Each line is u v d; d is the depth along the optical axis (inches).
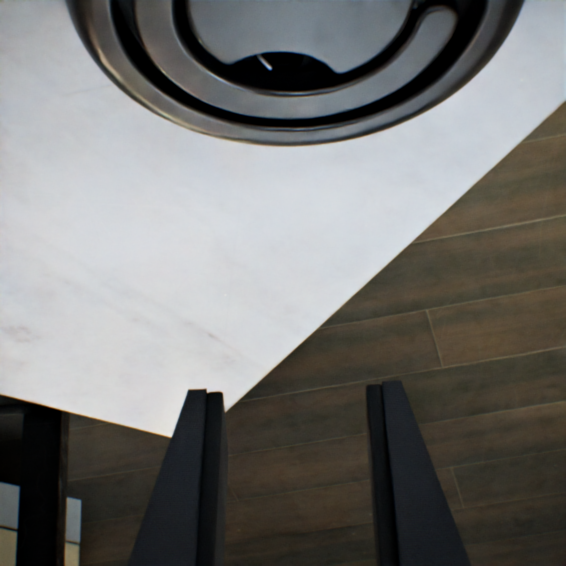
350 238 15.86
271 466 87.67
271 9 11.72
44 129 14.15
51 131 14.18
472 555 99.95
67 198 15.06
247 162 14.71
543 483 91.34
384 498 6.30
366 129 13.00
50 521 62.59
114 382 18.11
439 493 6.18
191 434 6.69
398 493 6.20
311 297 16.76
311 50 12.13
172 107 12.64
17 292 16.41
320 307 16.94
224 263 16.13
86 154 14.49
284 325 17.22
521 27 13.29
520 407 83.18
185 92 12.72
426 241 69.52
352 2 11.70
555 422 84.85
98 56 12.10
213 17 11.77
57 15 12.90
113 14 11.72
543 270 71.96
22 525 62.54
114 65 12.17
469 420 84.14
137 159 14.60
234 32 11.92
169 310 16.85
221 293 16.61
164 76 12.59
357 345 76.88
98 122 14.11
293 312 17.00
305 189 15.12
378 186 15.13
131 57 12.15
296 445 85.64
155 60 12.17
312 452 86.45
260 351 17.67
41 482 63.68
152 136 14.32
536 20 13.22
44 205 15.13
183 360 17.76
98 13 11.66
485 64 12.43
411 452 6.46
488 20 11.93
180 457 6.53
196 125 12.85
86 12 11.66
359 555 99.00
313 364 78.25
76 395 18.33
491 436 85.87
